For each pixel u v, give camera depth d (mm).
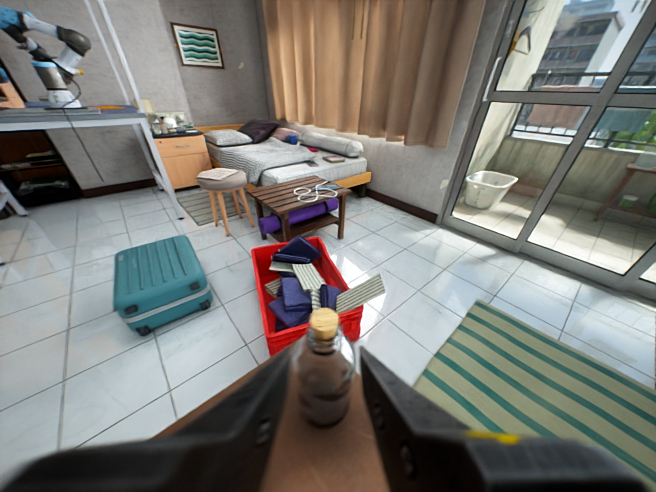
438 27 1374
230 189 1583
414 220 2043
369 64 1812
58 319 1117
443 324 1136
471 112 1523
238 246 1658
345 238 1774
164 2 2279
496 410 829
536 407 839
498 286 1367
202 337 1052
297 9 2067
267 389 80
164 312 1048
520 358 993
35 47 1314
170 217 2002
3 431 756
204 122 2923
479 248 1696
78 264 1459
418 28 1490
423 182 1950
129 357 968
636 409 840
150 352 988
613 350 1038
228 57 2789
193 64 2610
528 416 816
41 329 1070
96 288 1291
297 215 1565
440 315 1181
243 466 64
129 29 2013
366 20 1719
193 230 1829
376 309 1206
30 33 1725
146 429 767
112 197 2331
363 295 928
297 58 2267
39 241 1662
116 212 2060
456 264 1533
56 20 1769
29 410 805
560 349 1029
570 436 770
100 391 859
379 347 1028
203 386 880
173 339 1041
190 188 2546
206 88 2785
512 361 982
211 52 2663
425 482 55
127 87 2157
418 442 58
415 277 1419
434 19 1348
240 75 2947
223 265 1478
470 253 1641
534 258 1601
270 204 1346
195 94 2744
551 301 1276
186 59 2555
